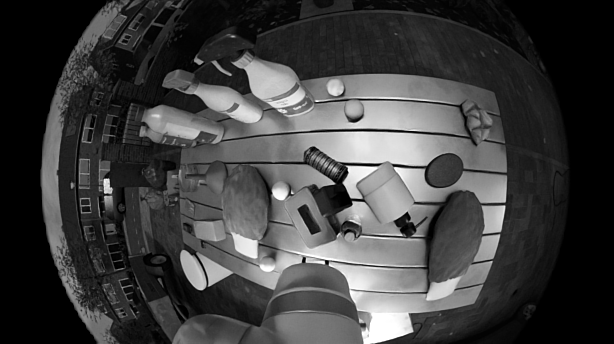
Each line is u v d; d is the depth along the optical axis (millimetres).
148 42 2245
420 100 279
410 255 283
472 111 204
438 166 252
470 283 203
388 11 862
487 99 196
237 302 1437
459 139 244
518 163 475
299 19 1204
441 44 717
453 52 680
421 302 256
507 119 512
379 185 245
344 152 343
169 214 2011
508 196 537
